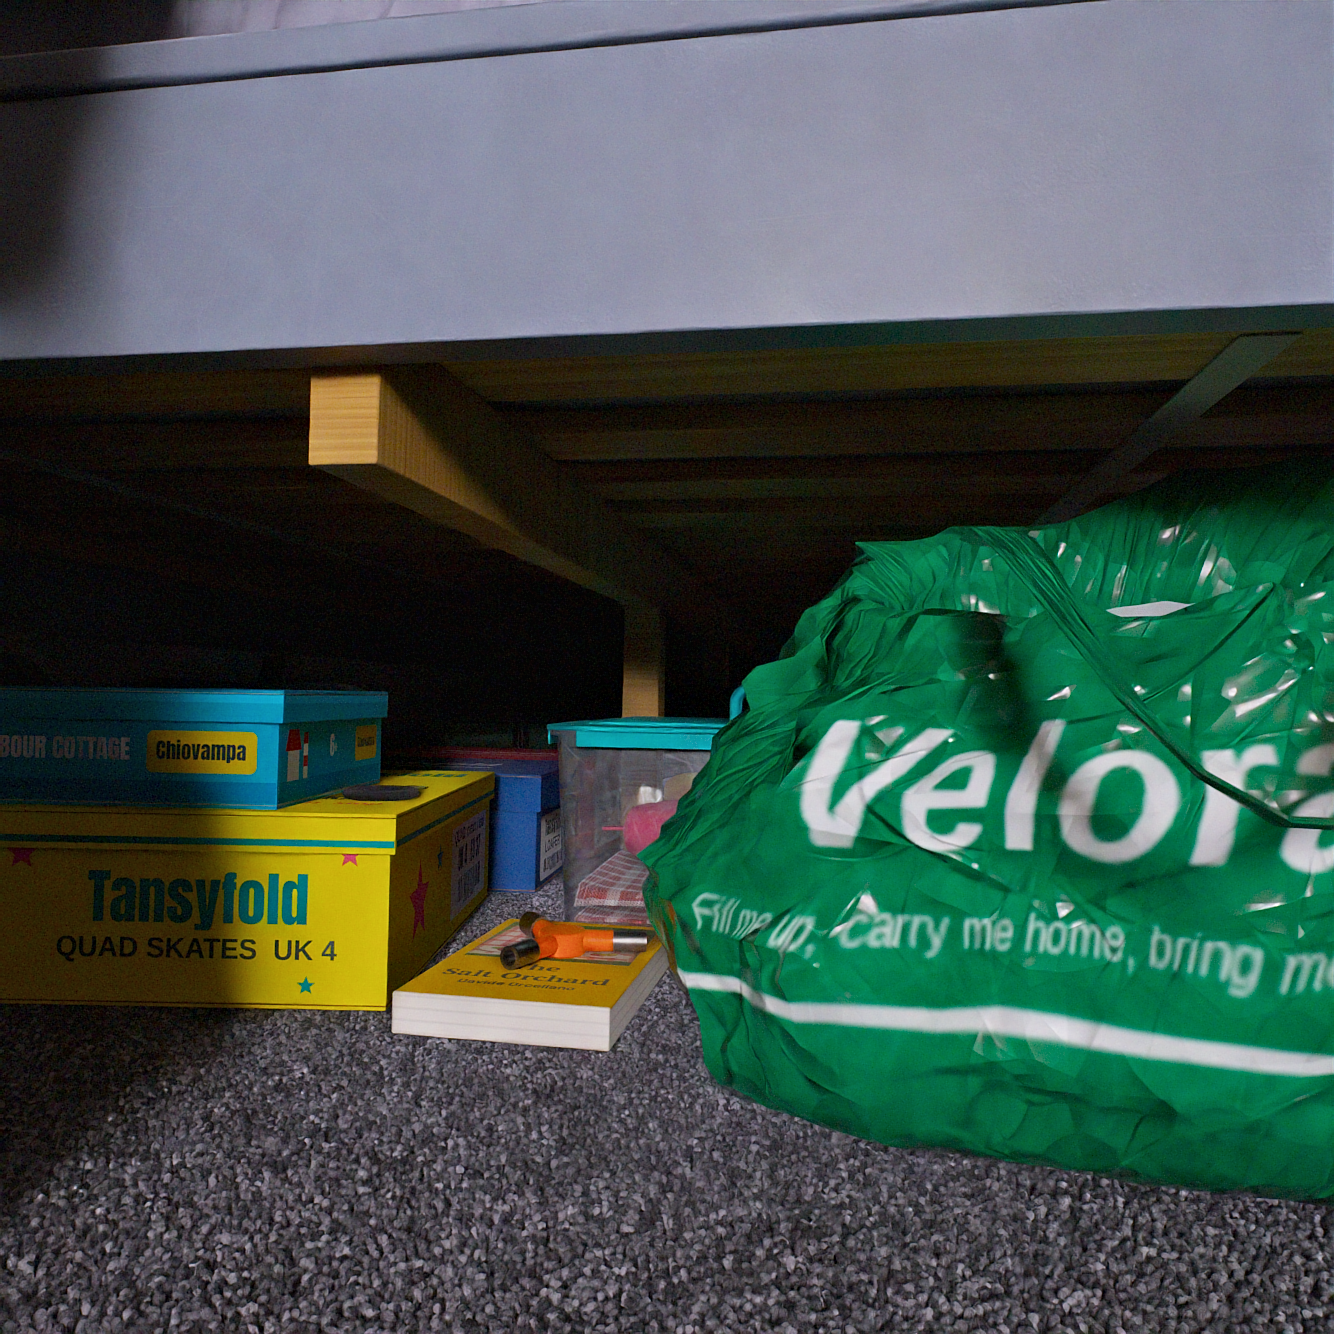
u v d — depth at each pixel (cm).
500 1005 56.7
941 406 59.5
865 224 37.3
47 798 63.4
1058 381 51.1
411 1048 55.8
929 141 37.1
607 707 150.4
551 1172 41.7
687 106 38.6
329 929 62.0
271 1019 60.0
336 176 41.0
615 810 132.1
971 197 36.7
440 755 125.8
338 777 73.3
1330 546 50.3
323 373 43.6
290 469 82.0
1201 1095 36.9
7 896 62.1
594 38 39.1
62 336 42.9
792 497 88.7
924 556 52.6
